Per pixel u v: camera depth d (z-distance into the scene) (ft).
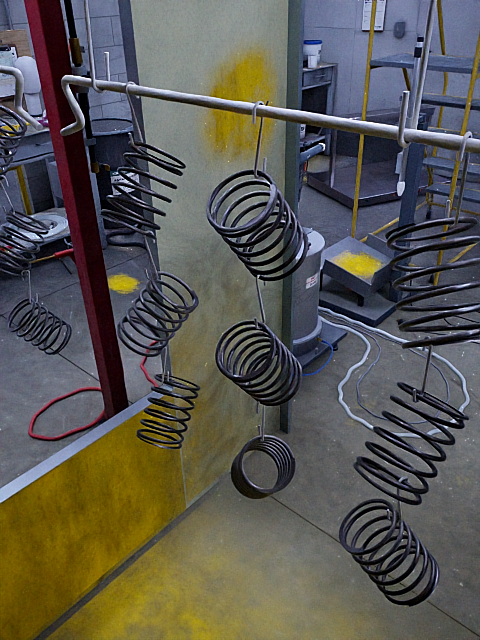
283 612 5.681
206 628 5.553
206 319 5.822
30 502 4.847
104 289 6.831
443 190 13.777
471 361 9.212
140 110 4.342
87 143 6.056
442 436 7.758
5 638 5.195
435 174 17.512
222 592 5.878
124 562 6.202
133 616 5.672
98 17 13.653
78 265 6.651
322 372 9.045
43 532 5.092
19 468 7.419
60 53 5.410
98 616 5.680
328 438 7.772
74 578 5.649
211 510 6.775
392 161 17.648
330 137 19.189
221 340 2.287
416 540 2.257
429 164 12.918
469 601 5.738
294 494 6.955
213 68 4.723
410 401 8.396
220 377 6.382
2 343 9.955
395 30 16.453
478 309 1.509
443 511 6.691
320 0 17.784
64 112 5.650
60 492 5.080
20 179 13.282
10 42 11.803
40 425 8.119
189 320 5.621
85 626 5.595
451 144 1.420
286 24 5.206
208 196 5.212
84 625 5.604
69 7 5.415
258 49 5.044
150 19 4.107
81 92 5.786
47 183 14.149
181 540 6.426
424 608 5.686
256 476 7.215
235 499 6.909
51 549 5.249
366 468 1.909
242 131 5.250
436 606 5.701
